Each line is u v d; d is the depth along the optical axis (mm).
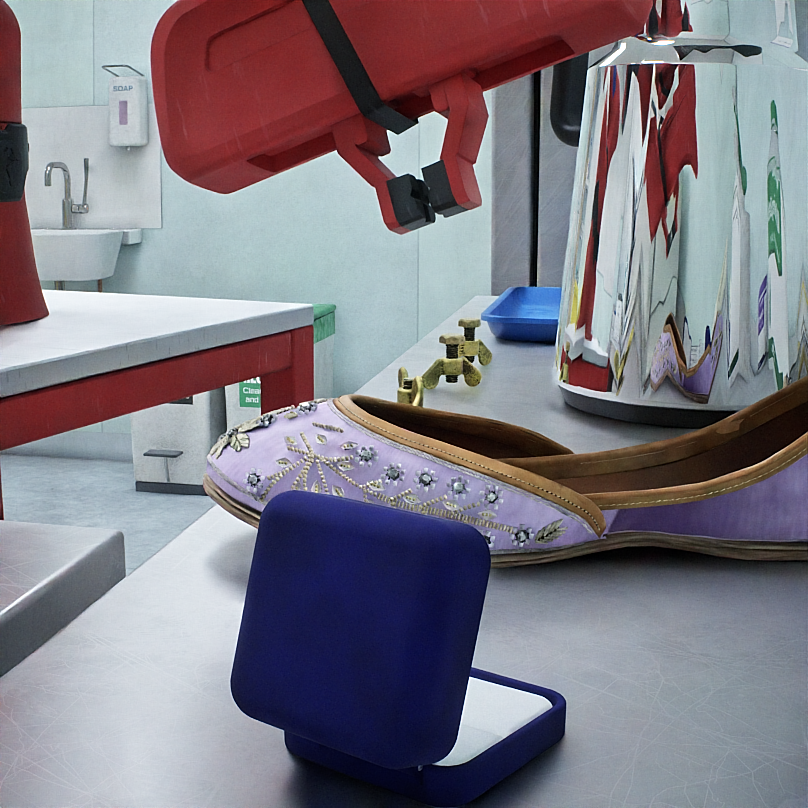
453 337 745
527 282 1338
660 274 630
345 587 252
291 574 261
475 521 411
